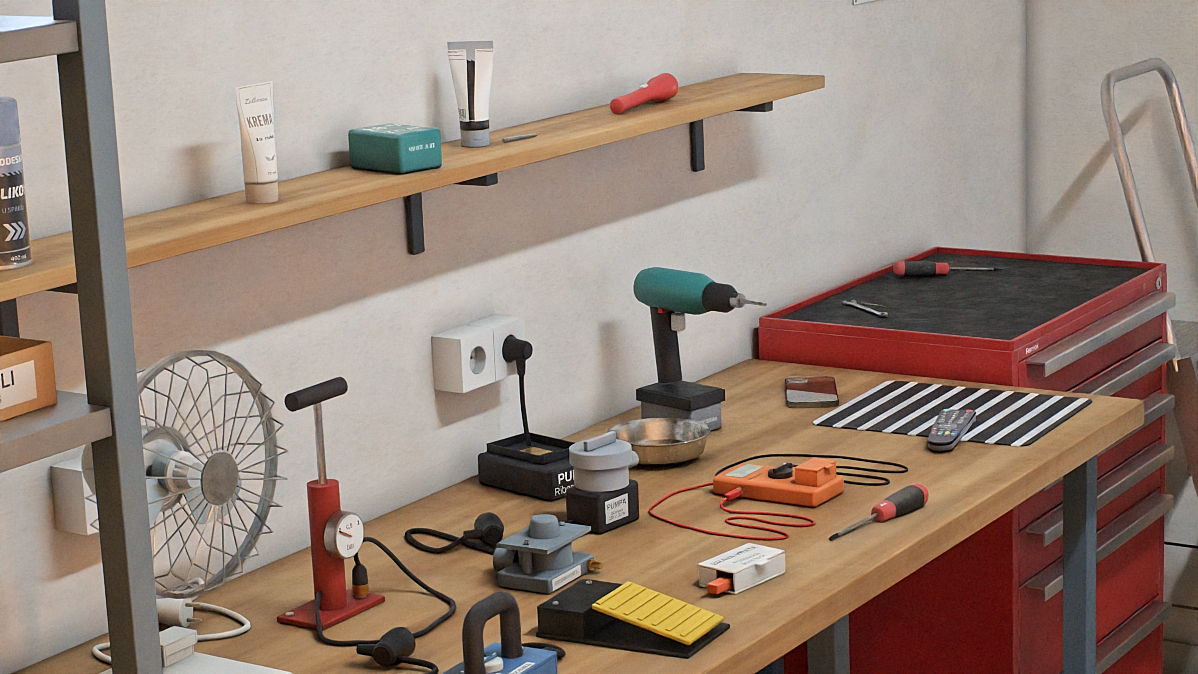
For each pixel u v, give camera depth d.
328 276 3.173
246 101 2.883
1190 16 4.763
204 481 2.519
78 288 2.275
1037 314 4.071
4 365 2.244
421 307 3.345
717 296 3.549
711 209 3.973
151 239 2.695
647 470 3.464
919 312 4.124
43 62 2.722
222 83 2.971
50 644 2.811
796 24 4.155
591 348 3.710
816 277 4.296
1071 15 4.897
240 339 3.040
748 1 4.013
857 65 4.355
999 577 3.942
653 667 2.690
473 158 3.188
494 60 3.436
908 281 4.379
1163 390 4.433
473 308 3.447
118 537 2.316
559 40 3.566
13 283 2.499
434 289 3.366
